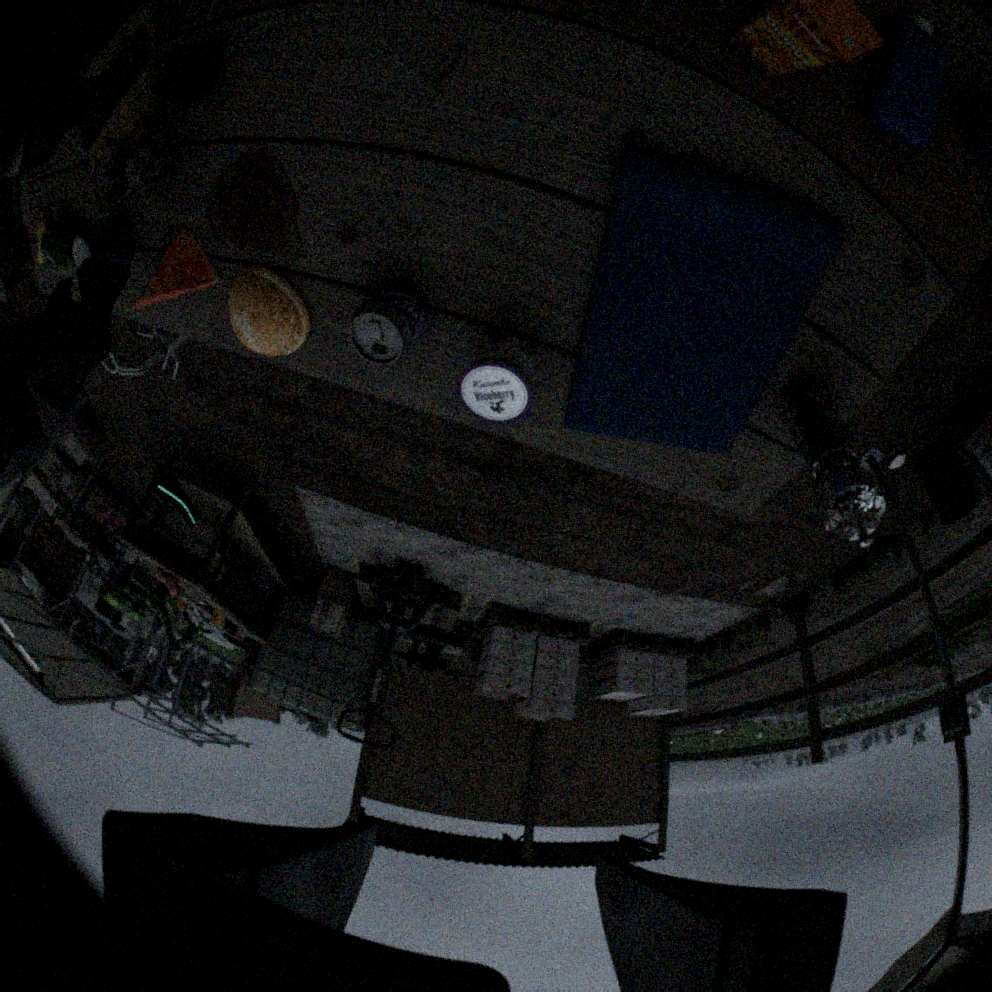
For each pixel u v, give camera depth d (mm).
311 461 1737
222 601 1623
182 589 1588
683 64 171
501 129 222
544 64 181
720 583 2302
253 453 1743
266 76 149
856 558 2029
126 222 204
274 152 211
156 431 1693
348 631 2763
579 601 2606
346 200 260
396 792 2069
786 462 457
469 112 210
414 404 439
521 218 279
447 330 364
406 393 427
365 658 2693
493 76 188
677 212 256
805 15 72
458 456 1615
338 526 2191
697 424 419
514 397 337
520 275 318
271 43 123
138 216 211
